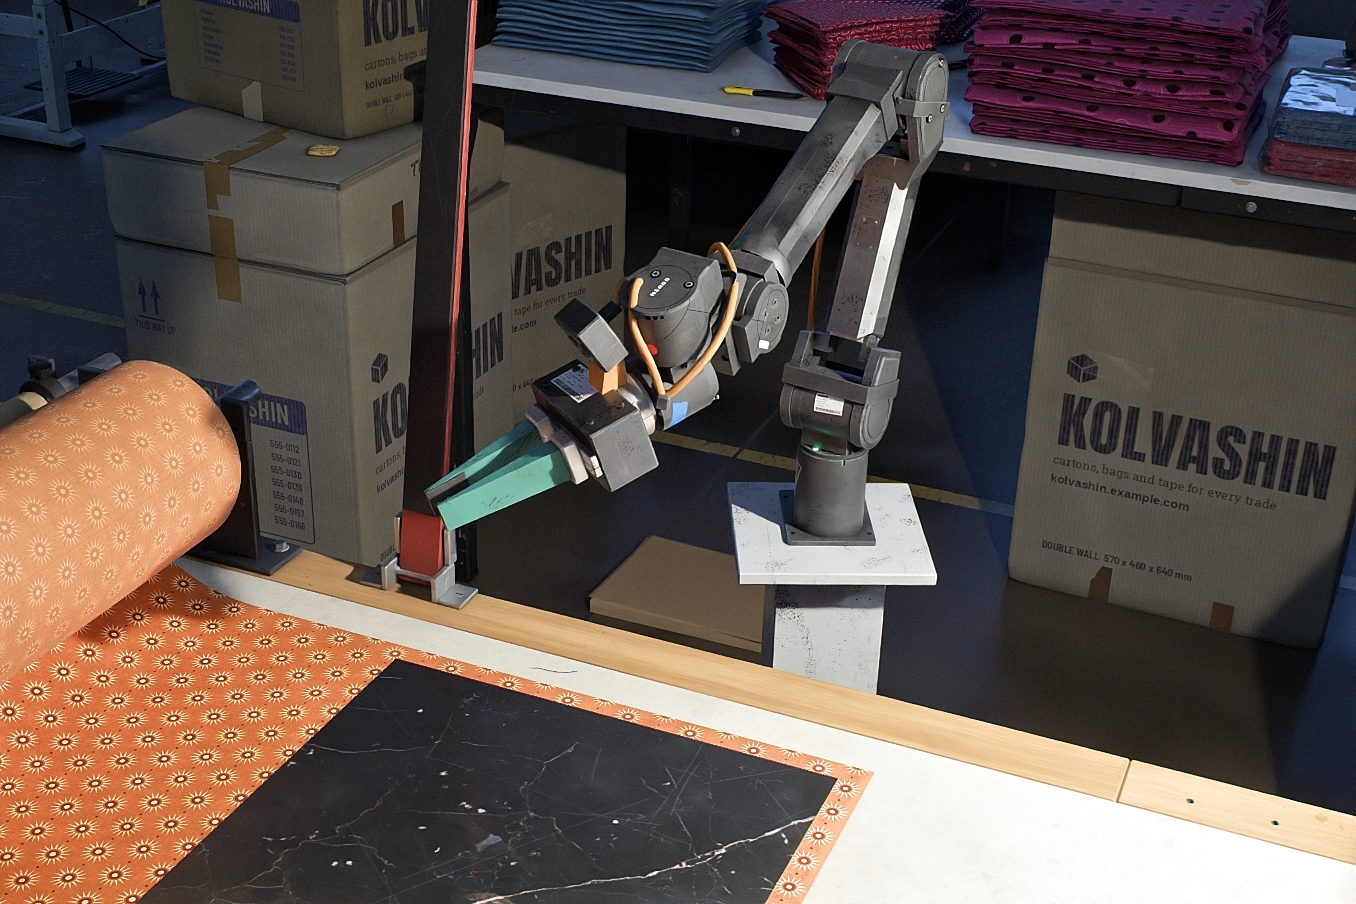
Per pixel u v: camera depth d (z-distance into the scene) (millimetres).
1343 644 3228
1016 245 5082
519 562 3408
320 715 1390
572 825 1276
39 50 5519
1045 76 2613
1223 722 2998
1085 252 3084
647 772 1334
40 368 1555
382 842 1254
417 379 1511
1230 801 1326
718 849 1257
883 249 1568
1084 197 3041
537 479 1306
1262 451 3091
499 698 1415
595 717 1395
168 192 2992
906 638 3205
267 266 2983
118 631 1464
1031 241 5116
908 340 4437
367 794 1301
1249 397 3064
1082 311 3128
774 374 4229
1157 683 3098
